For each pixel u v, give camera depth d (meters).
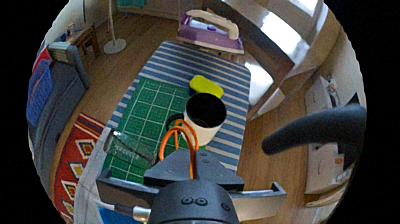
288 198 1.223
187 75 0.540
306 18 1.681
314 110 1.608
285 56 0.749
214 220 0.063
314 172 1.236
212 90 0.455
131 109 0.439
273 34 0.977
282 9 1.797
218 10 1.060
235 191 0.112
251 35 0.906
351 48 0.906
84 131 1.223
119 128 0.405
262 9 1.273
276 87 0.925
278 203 0.105
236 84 0.558
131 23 2.143
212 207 0.072
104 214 0.269
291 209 1.160
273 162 1.399
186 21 0.570
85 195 0.294
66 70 1.019
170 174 0.117
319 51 1.844
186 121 0.341
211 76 0.556
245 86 0.562
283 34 1.035
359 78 0.852
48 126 0.866
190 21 0.603
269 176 1.323
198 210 0.068
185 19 0.578
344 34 1.009
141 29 2.075
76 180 0.984
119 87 1.523
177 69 0.546
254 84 1.586
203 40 0.621
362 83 0.747
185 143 0.419
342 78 1.386
